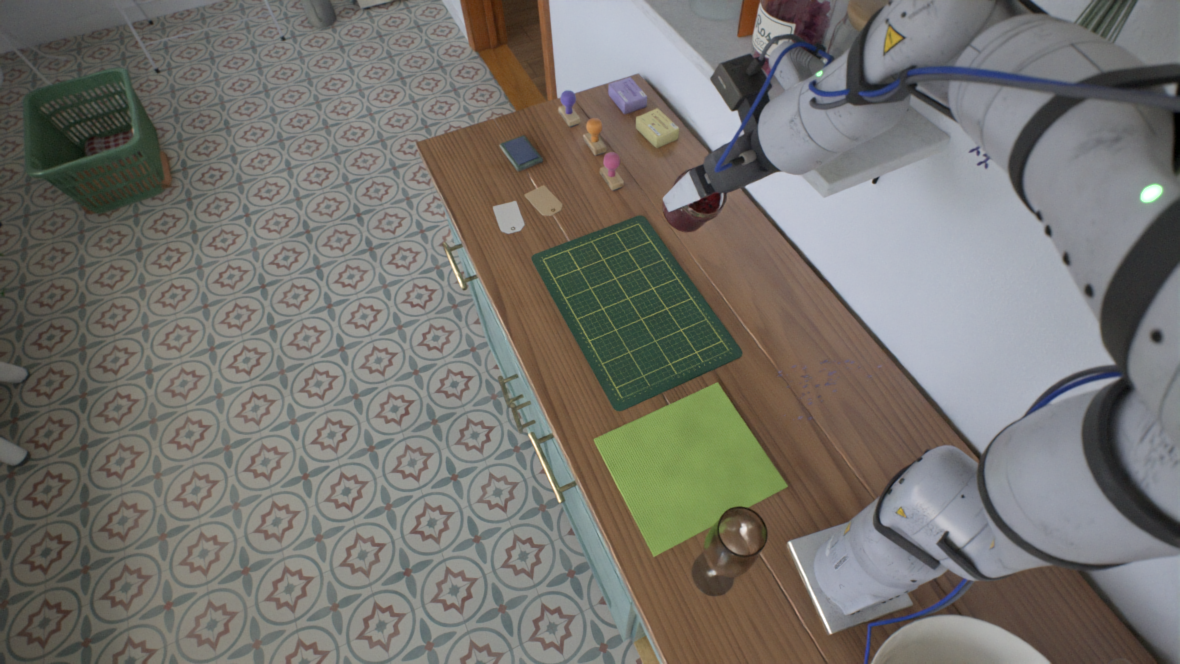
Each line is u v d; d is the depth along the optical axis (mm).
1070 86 254
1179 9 504
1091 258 234
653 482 876
